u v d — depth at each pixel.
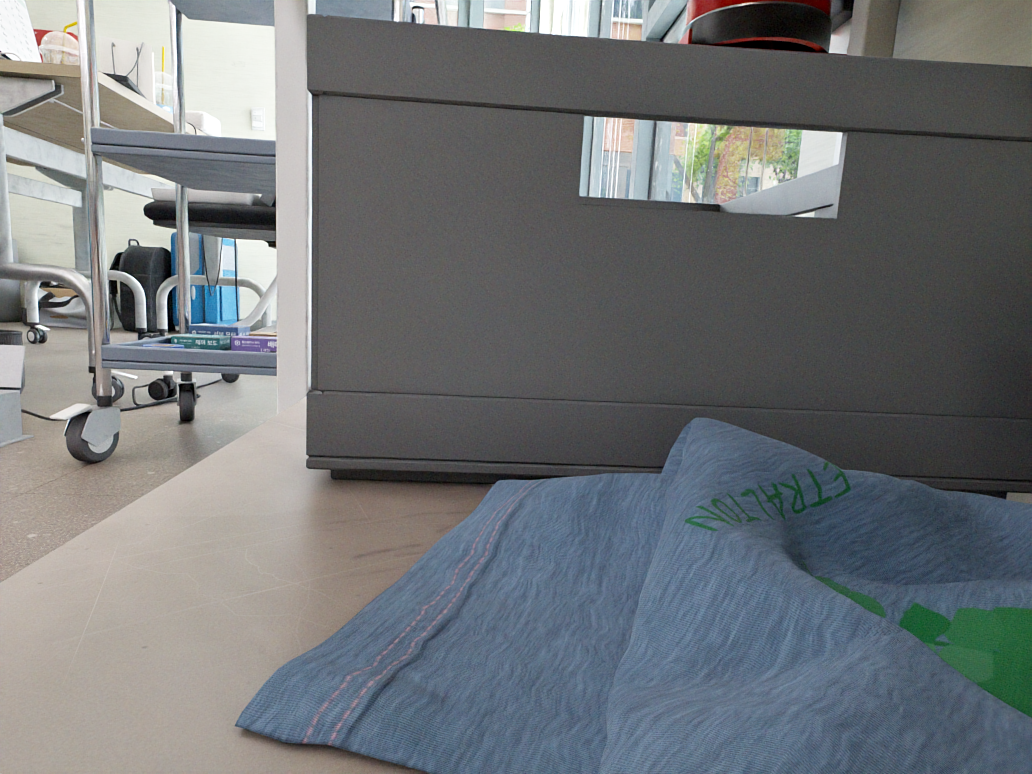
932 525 0.192
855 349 0.280
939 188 0.272
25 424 1.371
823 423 0.283
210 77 3.952
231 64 3.947
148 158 1.070
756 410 0.281
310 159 0.647
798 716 0.097
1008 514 0.210
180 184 1.347
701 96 0.260
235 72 3.954
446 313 0.267
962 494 0.215
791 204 0.514
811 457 0.191
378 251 0.262
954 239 0.276
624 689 0.122
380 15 1.290
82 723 0.123
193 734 0.121
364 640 0.150
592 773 0.113
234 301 3.971
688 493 0.170
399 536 0.221
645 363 0.275
